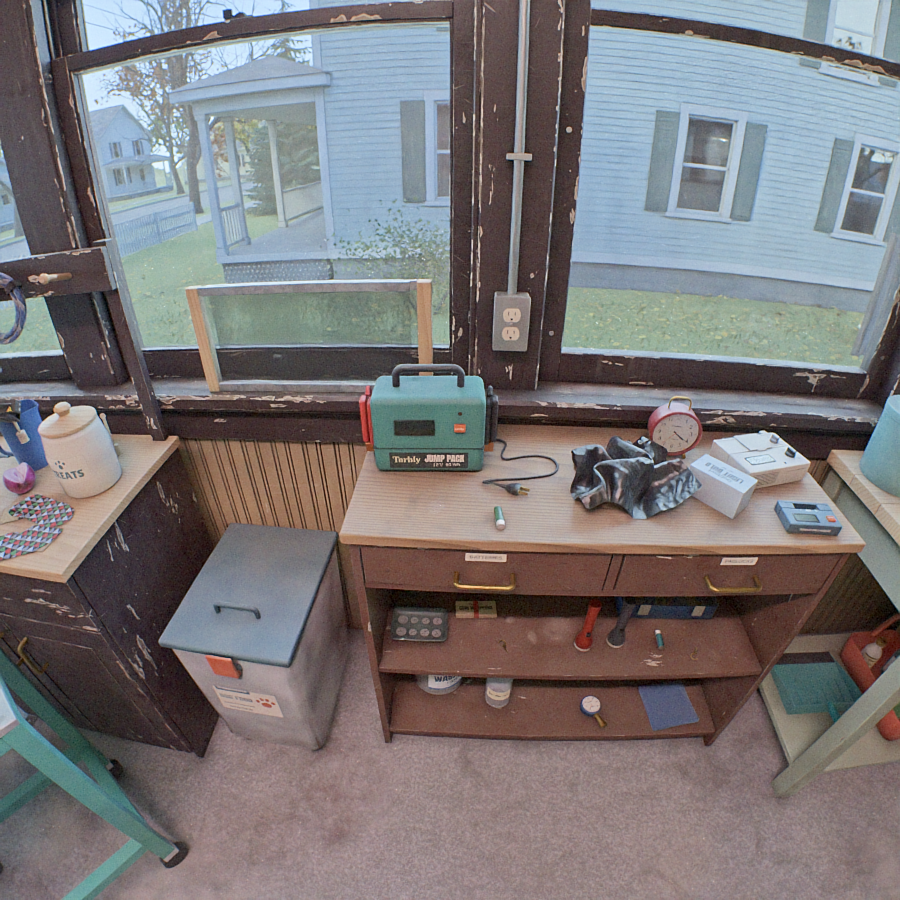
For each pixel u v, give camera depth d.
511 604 1.242
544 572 0.870
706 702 1.292
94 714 1.118
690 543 0.804
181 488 1.190
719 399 1.078
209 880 0.976
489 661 1.103
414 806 1.164
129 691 1.009
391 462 0.962
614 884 0.980
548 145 0.823
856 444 1.095
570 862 1.033
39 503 0.916
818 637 1.406
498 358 1.070
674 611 1.166
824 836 0.998
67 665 0.973
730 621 1.164
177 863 0.992
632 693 1.335
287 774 1.225
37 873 0.916
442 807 1.162
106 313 1.088
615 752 1.271
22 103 0.785
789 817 1.057
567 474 0.975
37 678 1.050
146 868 0.979
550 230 0.913
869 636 1.308
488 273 0.968
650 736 1.230
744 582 0.861
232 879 0.984
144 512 1.036
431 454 0.950
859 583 1.402
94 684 1.009
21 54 0.729
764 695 1.267
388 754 1.285
